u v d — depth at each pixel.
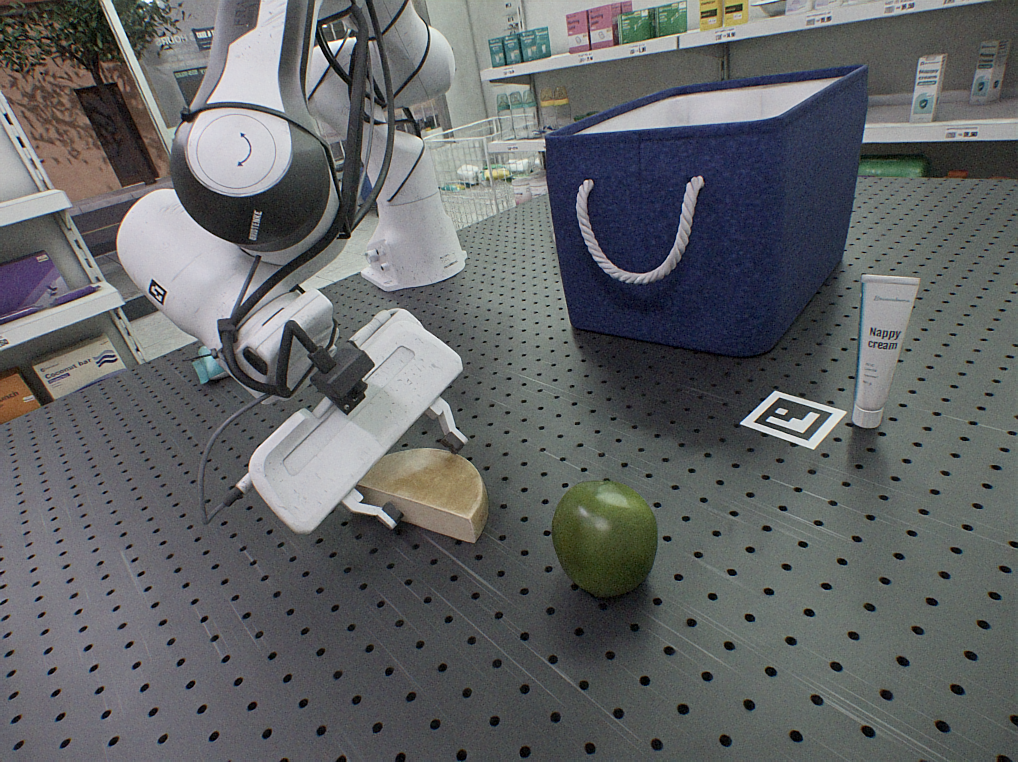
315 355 0.395
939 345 0.560
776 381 0.559
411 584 0.424
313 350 0.394
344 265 3.974
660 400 0.568
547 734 0.313
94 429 0.749
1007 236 0.742
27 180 1.346
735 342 0.595
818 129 0.549
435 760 0.312
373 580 0.434
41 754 0.357
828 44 1.611
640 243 0.606
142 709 0.373
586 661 0.346
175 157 0.363
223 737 0.346
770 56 1.733
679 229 0.536
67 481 0.646
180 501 0.570
